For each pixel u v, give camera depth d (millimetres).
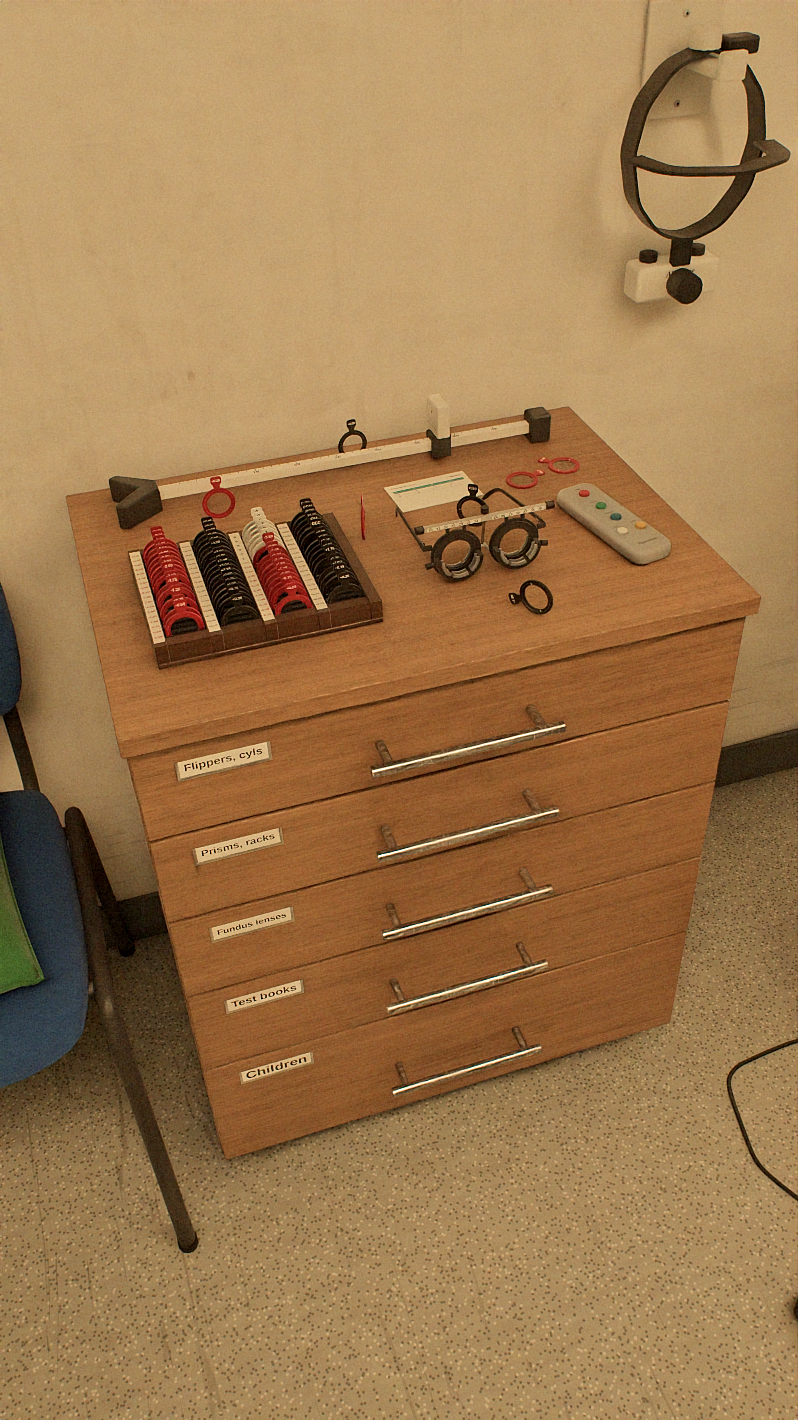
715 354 1582
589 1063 1698
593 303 1480
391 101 1262
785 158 1285
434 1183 1565
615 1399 1356
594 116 1339
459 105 1286
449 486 1382
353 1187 1565
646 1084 1669
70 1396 1377
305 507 1241
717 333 1563
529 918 1412
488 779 1244
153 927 1893
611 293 1479
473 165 1330
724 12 1314
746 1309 1428
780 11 1333
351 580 1172
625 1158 1584
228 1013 1341
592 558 1254
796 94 1398
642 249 1456
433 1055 1524
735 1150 1588
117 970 1855
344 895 1284
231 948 1279
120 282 1287
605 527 1270
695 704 1275
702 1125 1618
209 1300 1457
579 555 1259
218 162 1245
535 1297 1447
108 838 1764
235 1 1161
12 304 1266
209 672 1121
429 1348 1406
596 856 1380
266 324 1366
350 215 1321
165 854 1165
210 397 1398
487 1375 1380
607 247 1440
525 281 1434
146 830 1139
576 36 1281
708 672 1251
